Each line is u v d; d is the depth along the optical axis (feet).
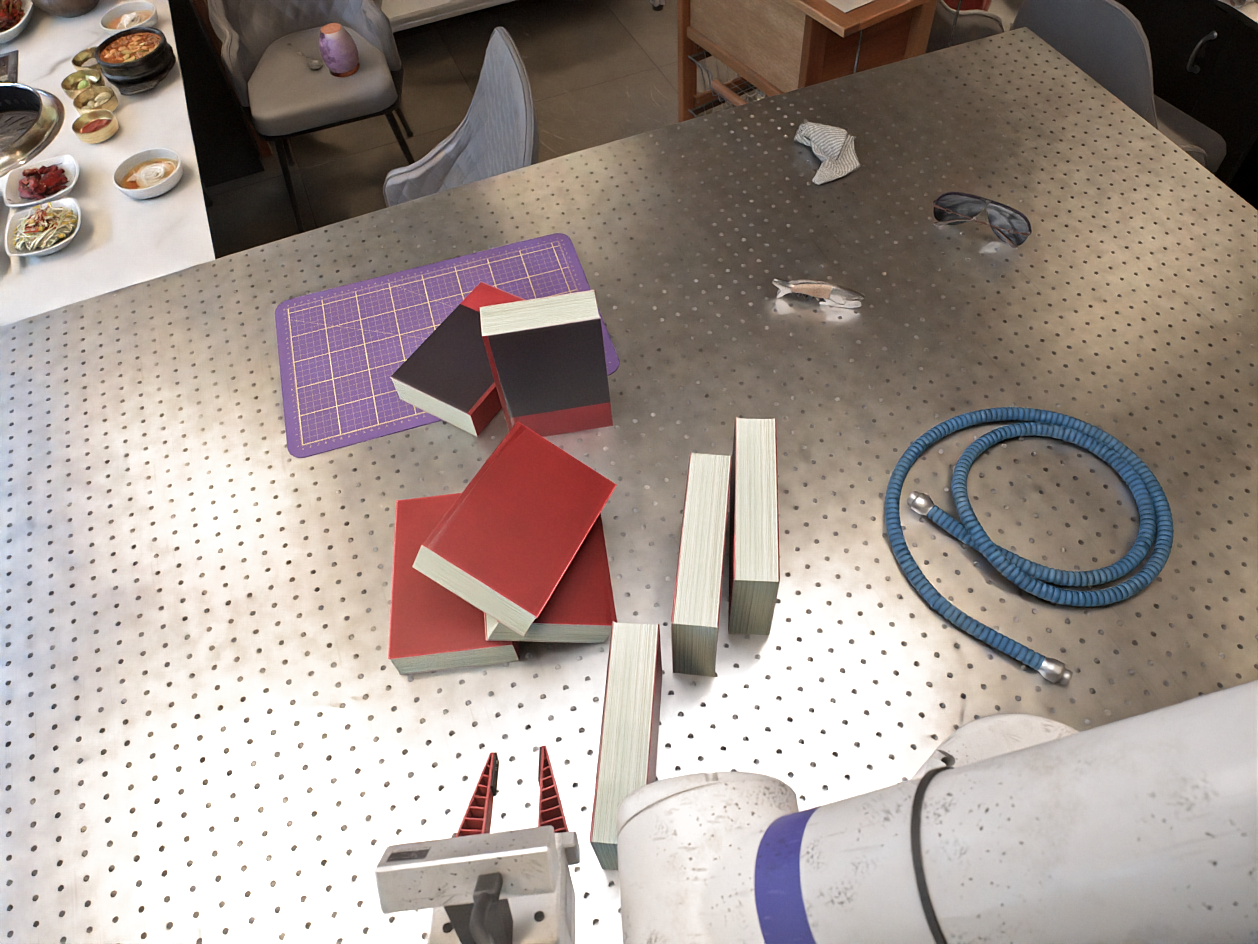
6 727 3.047
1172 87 7.691
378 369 3.917
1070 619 3.106
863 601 3.184
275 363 3.977
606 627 3.028
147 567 3.397
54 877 2.754
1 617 3.298
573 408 3.548
